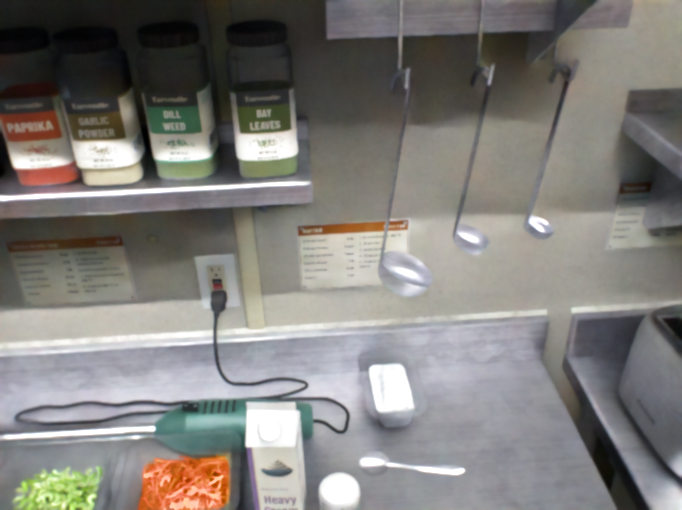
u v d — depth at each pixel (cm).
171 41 81.8
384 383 118.6
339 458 110.5
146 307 120.0
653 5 97.7
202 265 115.3
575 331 127.4
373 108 102.9
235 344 122.8
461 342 126.7
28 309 118.3
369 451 111.6
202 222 111.5
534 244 118.9
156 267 115.6
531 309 127.0
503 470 107.6
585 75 102.6
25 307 118.0
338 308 123.4
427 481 106.1
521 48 99.6
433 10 86.4
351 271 118.7
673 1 97.6
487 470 107.7
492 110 104.6
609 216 116.9
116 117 84.9
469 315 126.4
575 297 126.2
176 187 89.7
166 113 86.2
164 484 98.1
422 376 127.3
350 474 107.6
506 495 103.5
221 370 113.8
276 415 89.9
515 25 88.3
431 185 110.9
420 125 105.0
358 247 116.1
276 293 120.5
